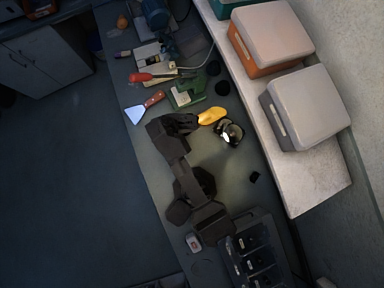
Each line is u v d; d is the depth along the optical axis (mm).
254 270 736
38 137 1795
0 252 1631
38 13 968
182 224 907
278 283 732
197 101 966
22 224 1679
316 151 453
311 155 451
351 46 327
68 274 1649
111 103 1876
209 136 971
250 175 959
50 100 1847
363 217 440
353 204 466
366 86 329
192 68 1003
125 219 1755
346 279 584
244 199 944
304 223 787
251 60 414
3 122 1790
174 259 1733
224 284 887
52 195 1736
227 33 466
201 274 889
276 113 402
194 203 491
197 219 488
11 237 1655
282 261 750
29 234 1671
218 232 501
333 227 584
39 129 1805
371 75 311
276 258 750
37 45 1161
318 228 682
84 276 1657
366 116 353
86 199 1755
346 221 511
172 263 1727
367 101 339
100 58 1851
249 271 734
